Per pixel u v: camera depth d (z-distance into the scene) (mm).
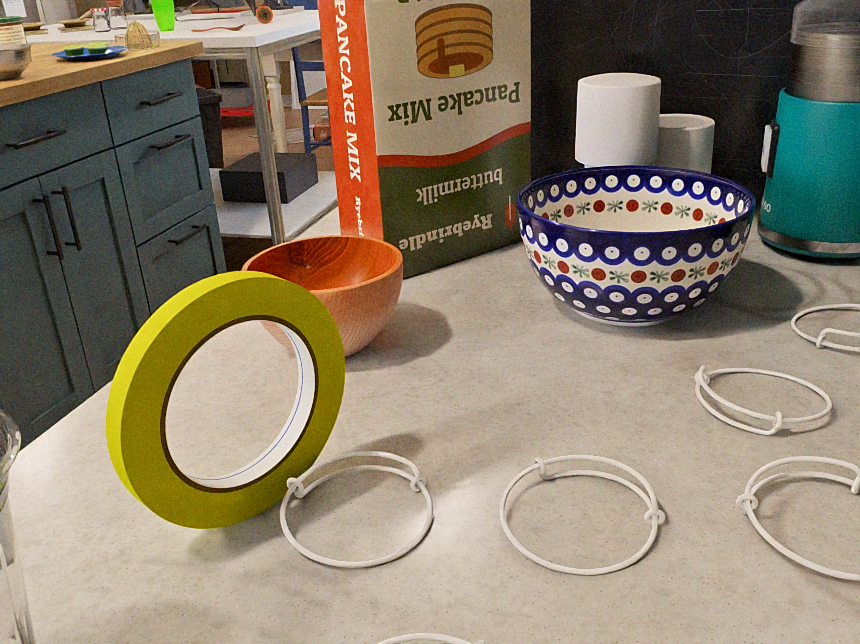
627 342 513
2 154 1766
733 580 323
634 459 400
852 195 582
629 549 342
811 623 302
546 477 388
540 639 301
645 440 414
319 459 414
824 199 589
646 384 465
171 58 2261
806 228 603
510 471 396
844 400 439
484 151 633
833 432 412
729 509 362
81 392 2063
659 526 355
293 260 548
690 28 673
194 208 2478
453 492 384
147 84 2217
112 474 411
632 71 700
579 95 615
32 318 1896
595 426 429
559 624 307
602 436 420
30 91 1788
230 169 3254
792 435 412
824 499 365
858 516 354
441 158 610
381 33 548
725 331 520
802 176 594
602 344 513
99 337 2124
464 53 593
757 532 348
